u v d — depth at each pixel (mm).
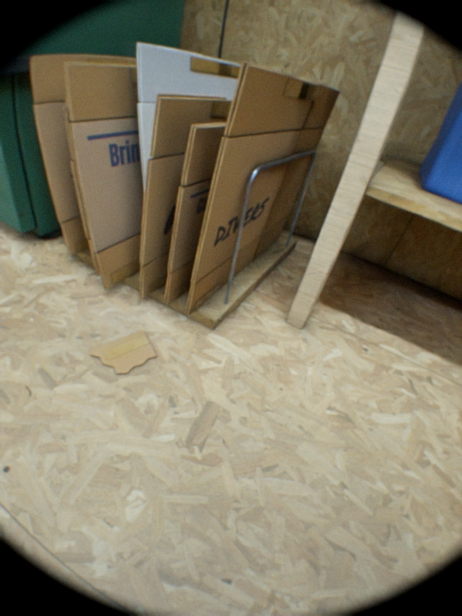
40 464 339
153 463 371
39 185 625
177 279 541
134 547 293
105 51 587
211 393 468
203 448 398
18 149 547
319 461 409
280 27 680
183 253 507
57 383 431
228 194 419
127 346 505
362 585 289
